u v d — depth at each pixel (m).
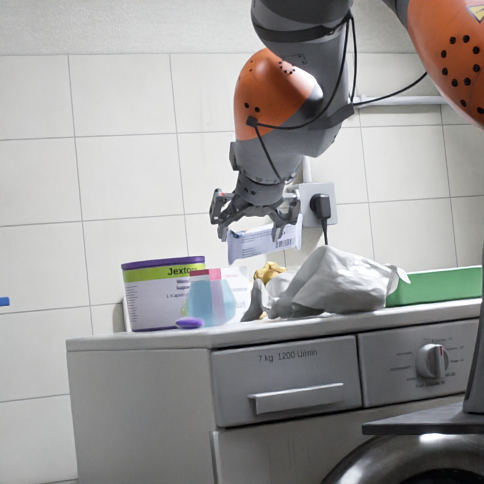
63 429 2.300
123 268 2.109
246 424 1.749
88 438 2.132
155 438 1.875
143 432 1.915
